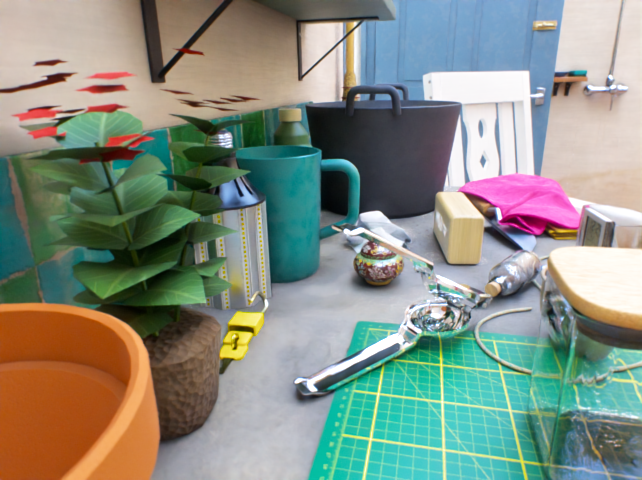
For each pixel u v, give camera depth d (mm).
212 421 346
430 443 316
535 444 314
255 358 424
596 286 250
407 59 2179
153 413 166
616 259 286
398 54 2186
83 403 214
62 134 234
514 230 755
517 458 303
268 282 535
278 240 558
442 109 777
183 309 357
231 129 647
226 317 499
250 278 510
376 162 791
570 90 2585
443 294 417
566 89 2584
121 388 201
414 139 777
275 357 425
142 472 150
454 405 353
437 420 338
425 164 807
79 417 216
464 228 606
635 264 278
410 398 361
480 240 610
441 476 290
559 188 902
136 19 443
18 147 323
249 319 469
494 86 1766
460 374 390
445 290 412
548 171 2748
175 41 511
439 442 317
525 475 290
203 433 334
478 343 431
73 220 275
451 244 615
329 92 1294
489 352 414
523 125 1866
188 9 535
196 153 304
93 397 210
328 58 1259
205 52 580
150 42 460
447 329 450
